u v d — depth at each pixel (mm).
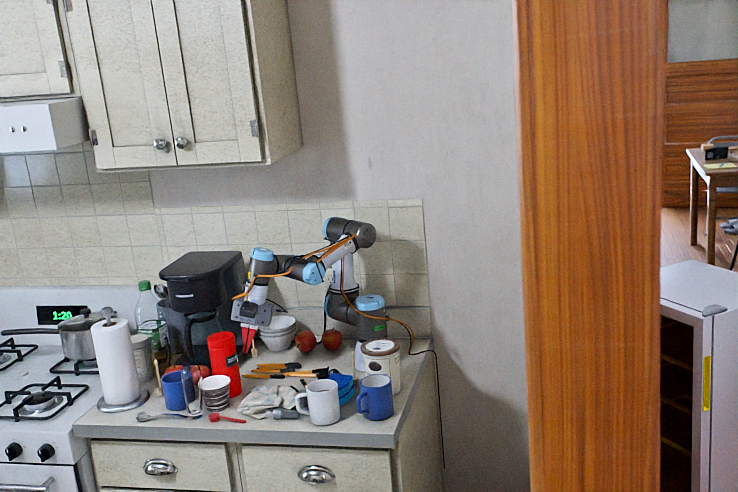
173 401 2249
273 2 2302
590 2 867
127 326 2290
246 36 2153
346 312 2425
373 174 2509
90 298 2806
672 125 7218
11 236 2866
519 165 941
